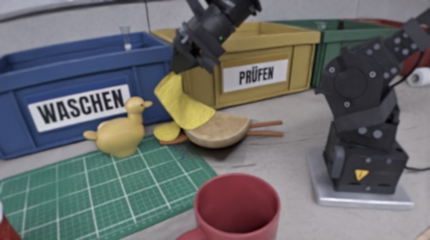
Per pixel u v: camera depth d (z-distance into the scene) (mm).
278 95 688
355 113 307
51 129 468
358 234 305
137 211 345
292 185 388
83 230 316
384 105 300
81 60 436
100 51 688
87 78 462
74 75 442
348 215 333
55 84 440
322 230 314
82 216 337
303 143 492
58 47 632
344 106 315
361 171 326
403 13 1251
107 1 663
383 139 311
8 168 439
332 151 342
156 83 530
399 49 269
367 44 278
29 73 404
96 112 495
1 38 591
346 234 307
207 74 573
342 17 1079
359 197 341
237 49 567
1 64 540
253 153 466
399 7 1215
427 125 549
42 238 302
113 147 431
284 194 372
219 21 368
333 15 1052
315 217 333
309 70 697
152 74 517
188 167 428
